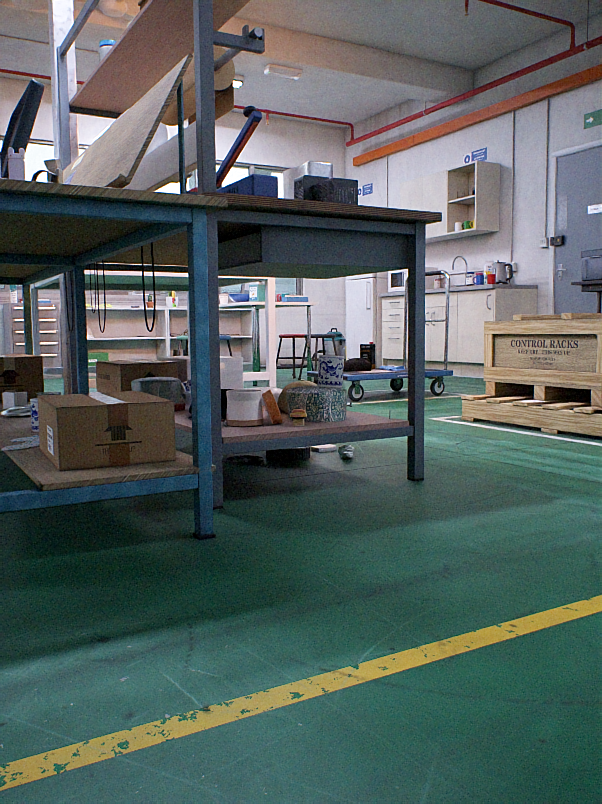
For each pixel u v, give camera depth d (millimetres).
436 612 1268
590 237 6496
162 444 1779
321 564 1533
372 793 776
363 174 9478
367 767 823
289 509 2005
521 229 7189
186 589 1394
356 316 8639
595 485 2265
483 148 7574
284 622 1232
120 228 1984
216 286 1961
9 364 3311
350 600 1328
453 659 1088
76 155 3499
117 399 1825
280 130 9327
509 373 3776
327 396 2308
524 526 1808
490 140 7484
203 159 1915
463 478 2391
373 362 5448
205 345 1692
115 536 1759
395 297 8119
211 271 1951
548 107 6817
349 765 827
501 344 3841
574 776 802
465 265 7791
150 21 2451
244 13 6202
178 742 877
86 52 7031
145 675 1048
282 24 6434
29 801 769
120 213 1571
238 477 2447
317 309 9809
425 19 6362
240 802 764
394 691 994
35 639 1175
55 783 800
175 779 804
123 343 8502
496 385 3880
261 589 1390
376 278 8352
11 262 2587
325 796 772
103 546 1678
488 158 7523
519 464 2624
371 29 6562
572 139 6602
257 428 2185
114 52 2721
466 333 7154
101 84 3072
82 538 1745
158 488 1663
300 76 6778
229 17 2427
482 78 7533
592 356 3347
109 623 1236
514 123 7190
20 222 1856
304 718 928
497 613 1261
